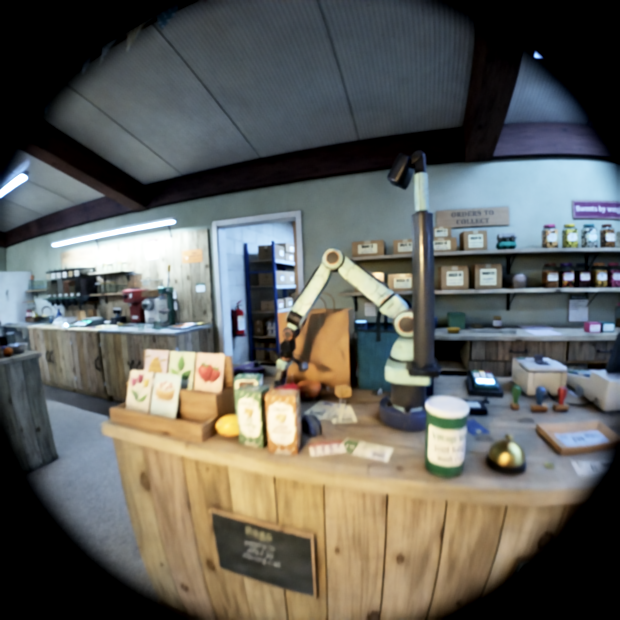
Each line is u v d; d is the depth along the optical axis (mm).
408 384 811
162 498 845
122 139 2710
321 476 639
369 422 855
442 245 2422
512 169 2396
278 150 2921
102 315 4093
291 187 3046
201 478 783
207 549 812
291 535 695
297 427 703
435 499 564
